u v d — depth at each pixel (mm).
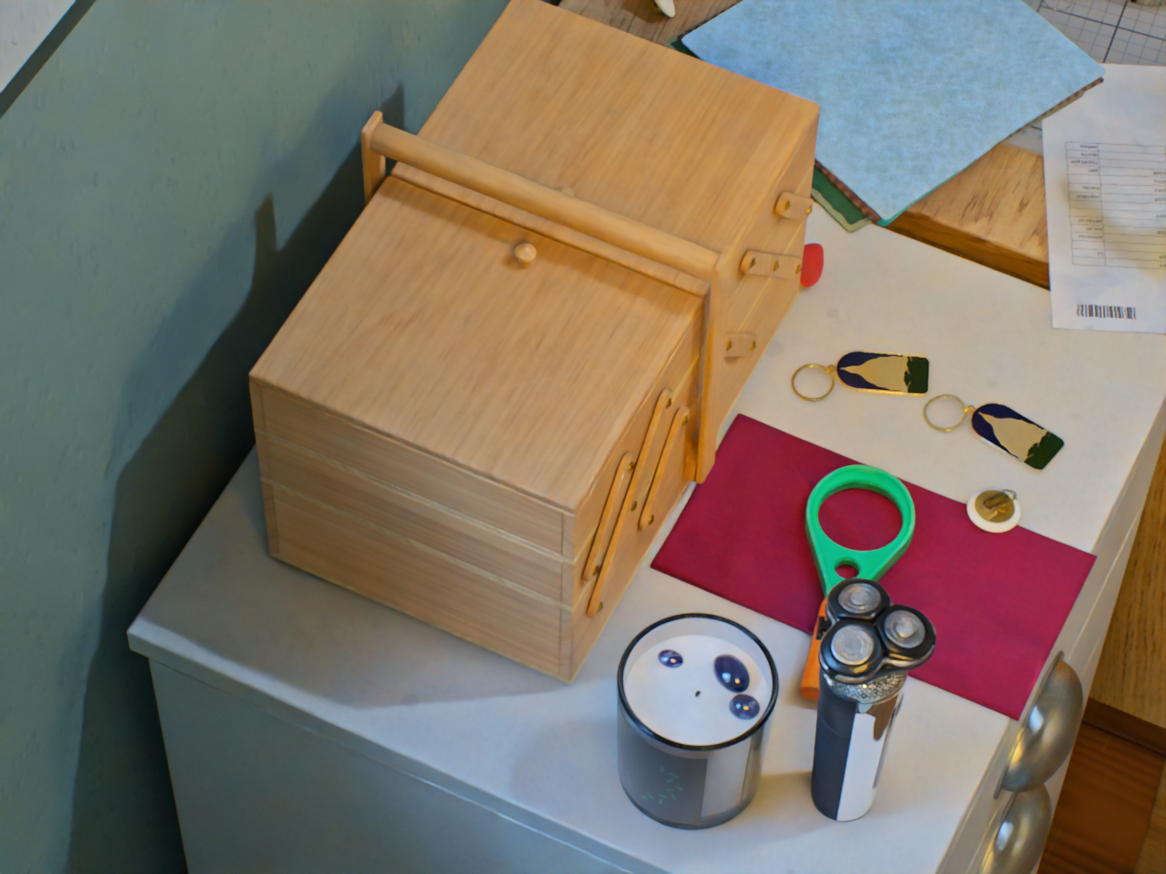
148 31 1485
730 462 1767
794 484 1760
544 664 1673
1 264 1436
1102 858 2456
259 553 1731
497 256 1631
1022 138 1912
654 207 1652
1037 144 1909
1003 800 1833
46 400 1539
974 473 1769
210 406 1746
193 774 1804
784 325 1829
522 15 1732
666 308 1613
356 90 1767
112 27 1448
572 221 1608
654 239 1596
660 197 1656
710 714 1586
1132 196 1889
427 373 1586
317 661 1691
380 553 1664
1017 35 1950
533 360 1592
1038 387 1805
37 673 1663
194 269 1649
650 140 1679
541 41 1720
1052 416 1793
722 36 1951
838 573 1726
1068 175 1896
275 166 1699
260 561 1728
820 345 1821
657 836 1631
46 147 1432
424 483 1587
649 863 1623
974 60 1939
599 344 1599
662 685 1596
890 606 1512
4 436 1510
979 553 1734
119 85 1478
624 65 1711
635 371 1589
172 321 1649
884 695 1526
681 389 1650
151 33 1489
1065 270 1855
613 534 1628
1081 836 2467
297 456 1626
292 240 1765
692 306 1614
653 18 1970
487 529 1595
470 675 1687
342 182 1803
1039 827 1877
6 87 1373
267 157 1683
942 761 1660
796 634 1705
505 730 1667
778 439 1779
